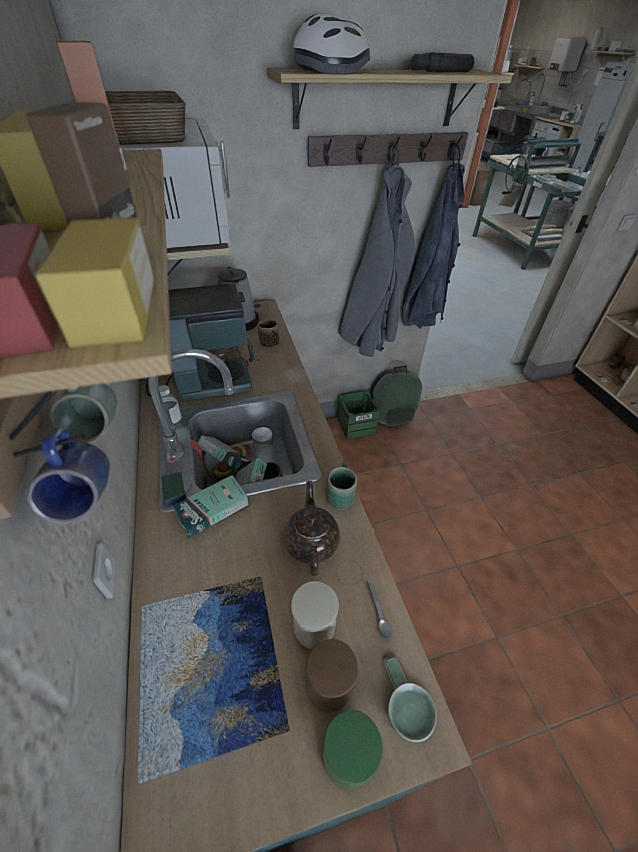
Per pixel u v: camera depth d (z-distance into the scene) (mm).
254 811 686
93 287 358
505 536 2092
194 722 770
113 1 1229
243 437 1506
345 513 1111
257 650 862
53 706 540
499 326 3591
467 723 1522
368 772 628
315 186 1730
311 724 773
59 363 373
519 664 1669
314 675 720
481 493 2284
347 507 1113
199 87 1415
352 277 2063
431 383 2988
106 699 703
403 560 1984
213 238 1263
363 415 2446
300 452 1270
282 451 1496
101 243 393
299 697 804
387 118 1633
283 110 1524
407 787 712
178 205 1177
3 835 409
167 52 1335
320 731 766
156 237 598
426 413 2751
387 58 1503
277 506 1122
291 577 978
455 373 3082
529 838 1308
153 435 1304
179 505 1069
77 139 411
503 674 1641
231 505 1070
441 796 1375
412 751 747
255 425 1487
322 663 734
